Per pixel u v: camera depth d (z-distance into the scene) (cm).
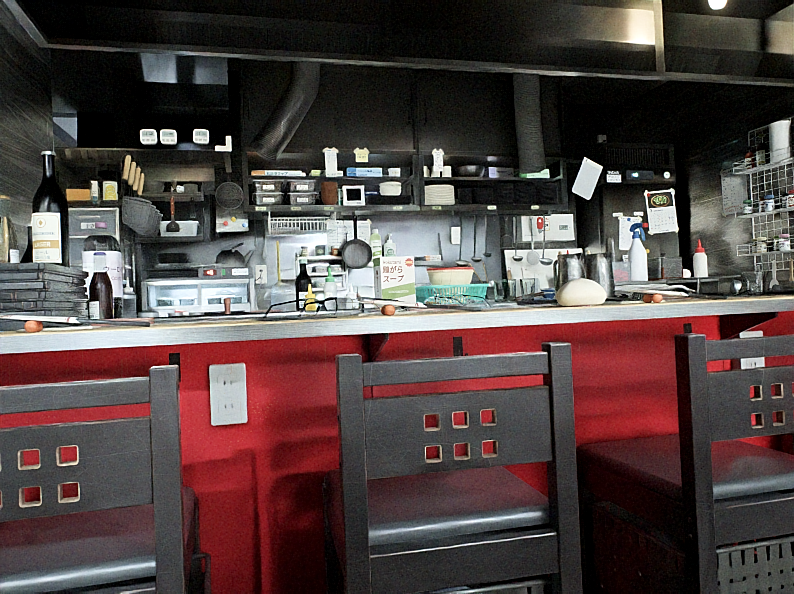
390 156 399.2
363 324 111.7
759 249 372.8
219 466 126.1
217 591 125.4
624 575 125.7
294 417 130.0
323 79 385.5
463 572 93.6
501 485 111.7
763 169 379.1
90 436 82.3
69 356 120.0
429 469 93.3
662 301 141.1
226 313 212.6
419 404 93.3
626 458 127.5
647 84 470.1
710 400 105.2
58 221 144.3
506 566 95.0
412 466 92.8
